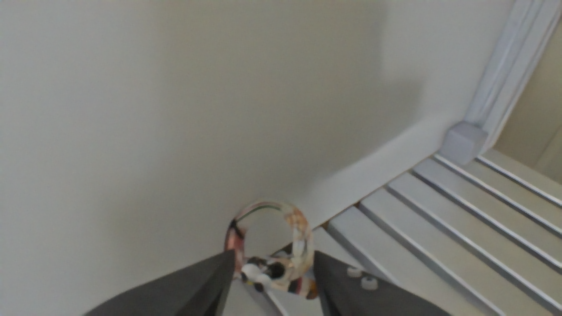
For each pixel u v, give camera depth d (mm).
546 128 866
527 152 924
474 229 251
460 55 246
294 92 154
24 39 82
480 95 304
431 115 271
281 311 197
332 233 254
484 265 227
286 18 129
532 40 256
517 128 922
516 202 276
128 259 144
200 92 123
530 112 882
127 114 110
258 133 154
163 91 113
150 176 129
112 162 115
